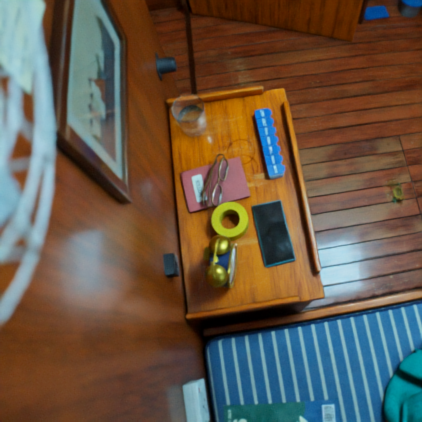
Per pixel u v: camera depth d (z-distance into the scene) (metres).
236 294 0.929
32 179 0.149
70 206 0.413
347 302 1.629
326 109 1.893
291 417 0.961
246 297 0.927
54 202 0.378
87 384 0.377
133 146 0.695
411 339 1.023
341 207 1.750
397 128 1.870
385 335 1.028
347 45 2.009
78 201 0.436
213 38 2.011
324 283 1.651
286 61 1.972
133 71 0.760
